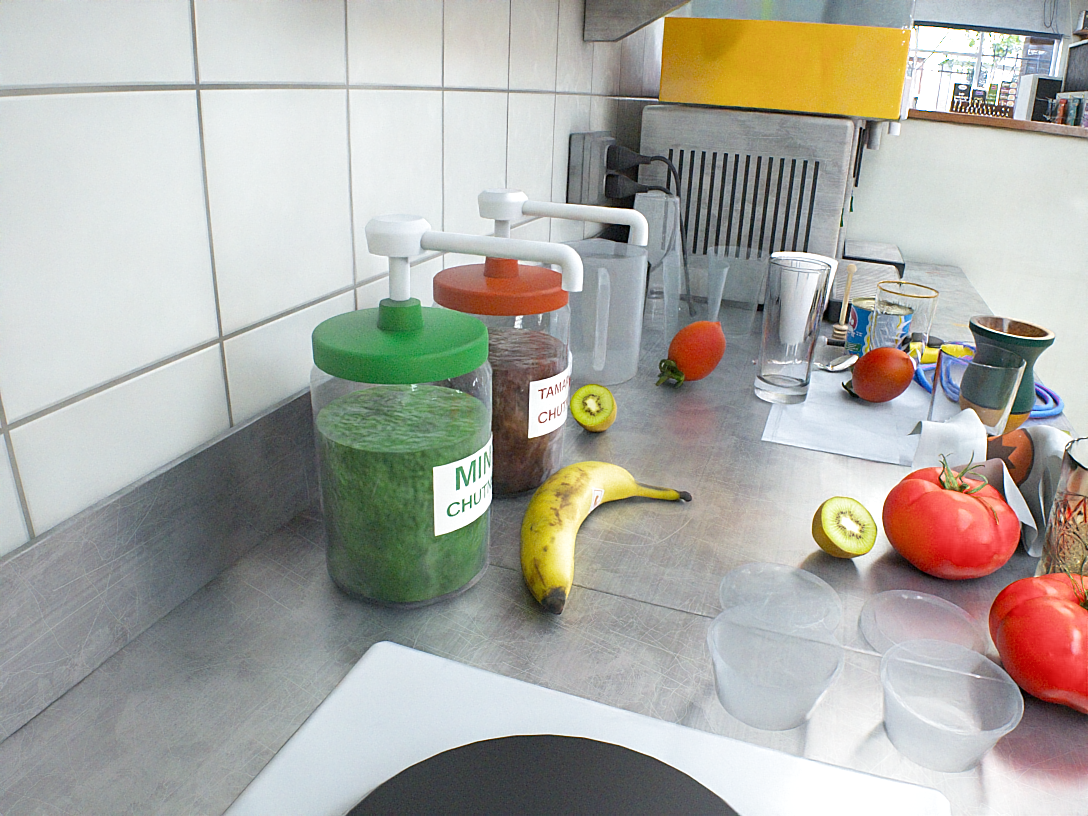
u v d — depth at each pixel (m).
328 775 0.262
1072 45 4.998
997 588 0.507
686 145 1.096
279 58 0.470
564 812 0.241
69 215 0.351
